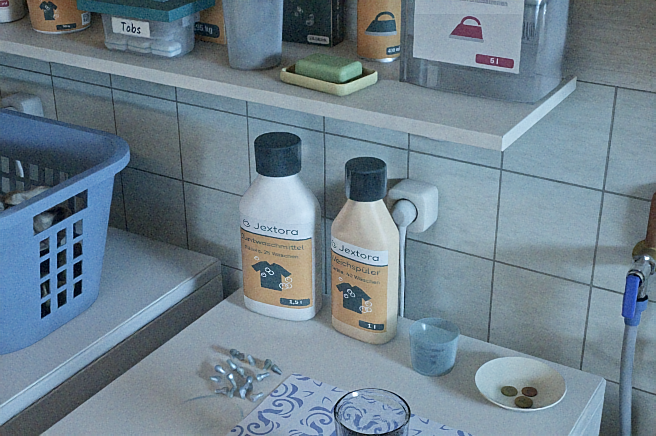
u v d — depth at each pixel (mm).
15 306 1395
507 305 1497
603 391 1376
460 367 1400
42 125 1606
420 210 1459
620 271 1376
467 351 1437
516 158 1393
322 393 1344
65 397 1432
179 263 1687
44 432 1273
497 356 1425
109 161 1450
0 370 1401
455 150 1440
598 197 1350
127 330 1523
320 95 1221
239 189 1694
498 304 1505
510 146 1391
